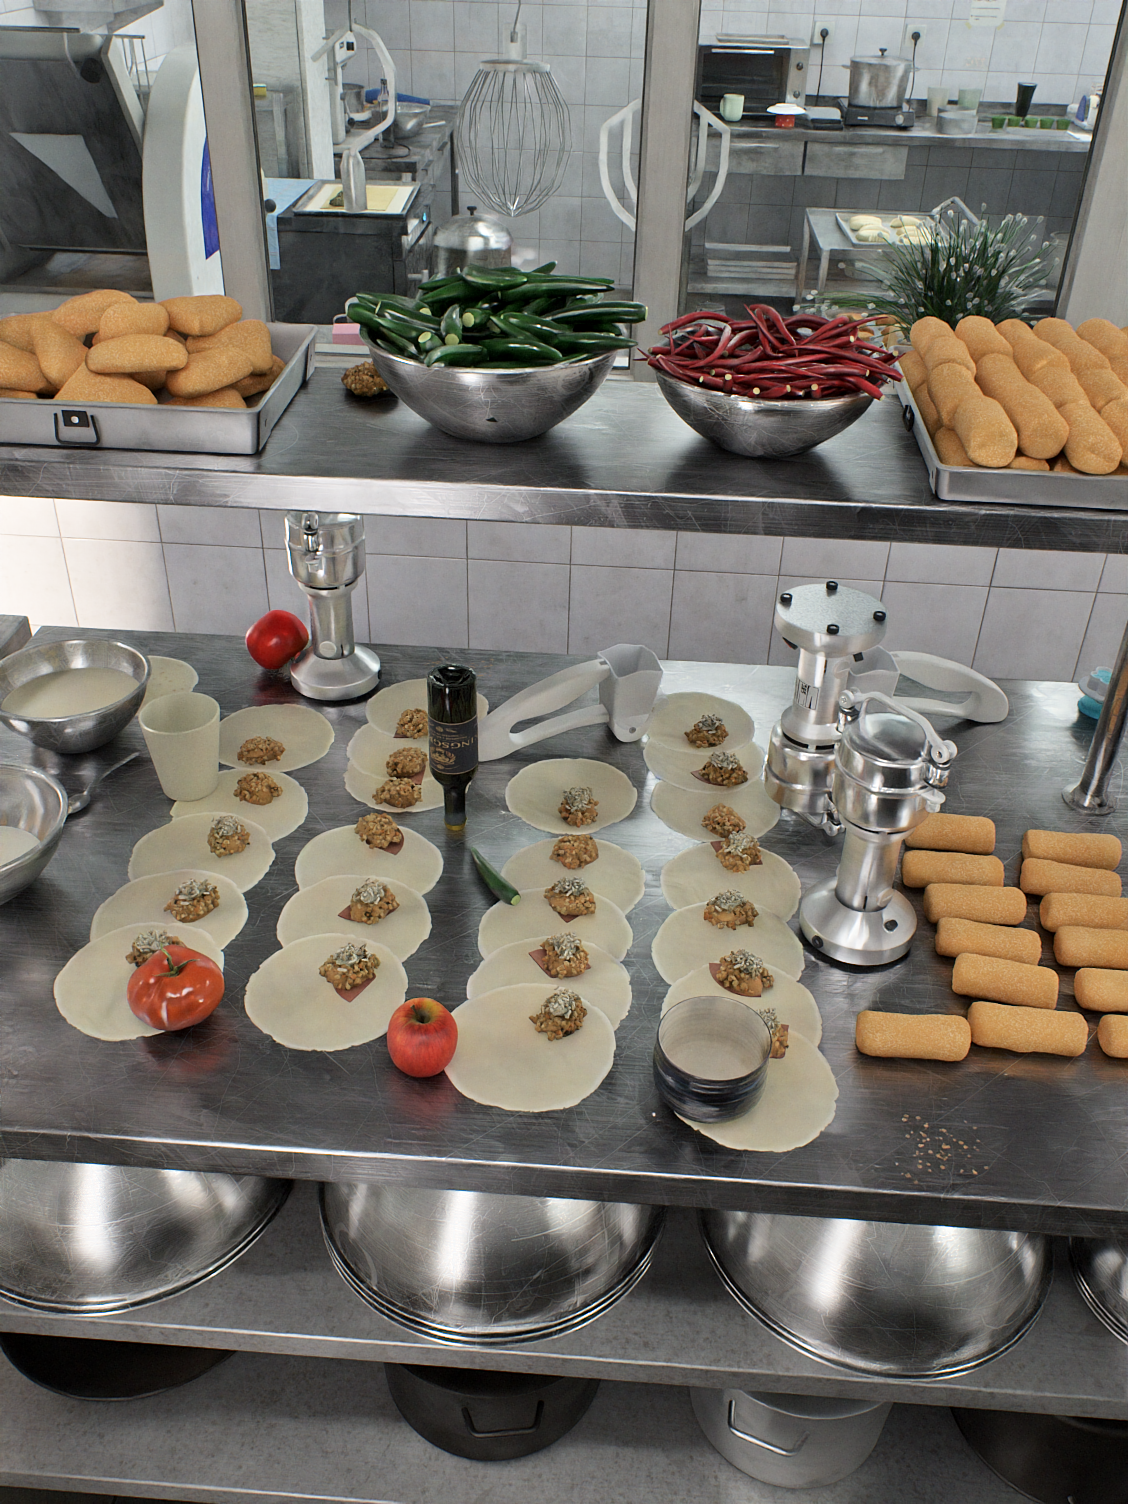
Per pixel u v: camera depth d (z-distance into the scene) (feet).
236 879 4.692
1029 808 5.179
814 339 4.039
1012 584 8.255
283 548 8.460
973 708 5.642
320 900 4.603
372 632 8.753
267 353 4.167
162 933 4.301
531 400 3.741
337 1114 3.831
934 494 3.723
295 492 3.778
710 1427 5.110
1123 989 4.197
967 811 5.151
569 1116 3.846
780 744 4.837
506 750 5.352
